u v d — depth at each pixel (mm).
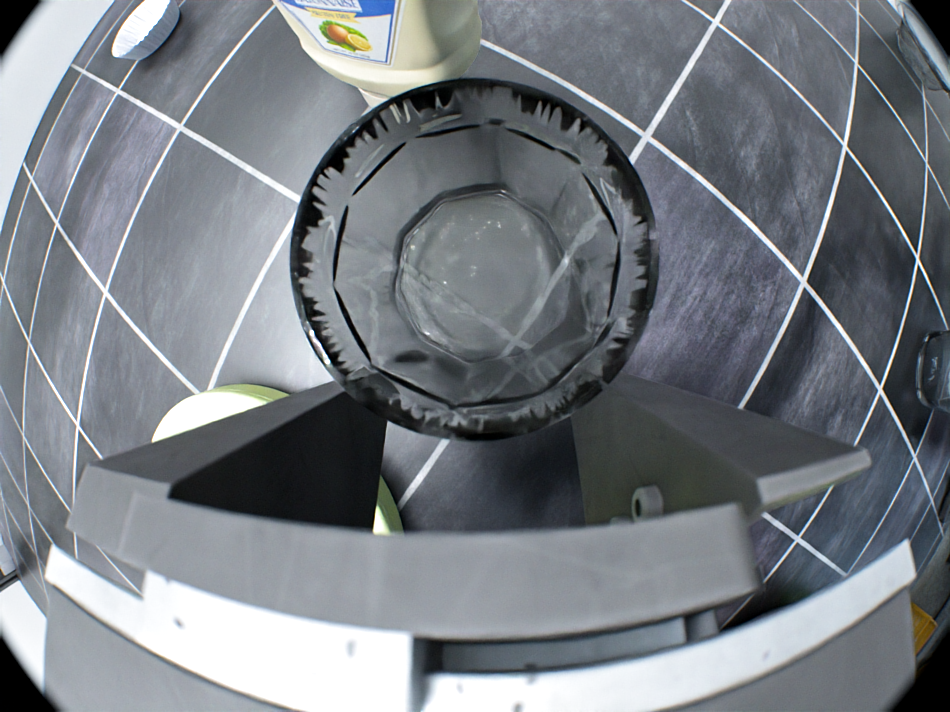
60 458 194
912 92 133
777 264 162
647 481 57
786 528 175
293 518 57
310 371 175
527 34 156
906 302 157
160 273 174
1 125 114
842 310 162
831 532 174
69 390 186
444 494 178
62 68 153
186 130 166
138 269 175
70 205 173
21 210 176
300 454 63
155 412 182
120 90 163
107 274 176
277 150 166
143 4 136
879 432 167
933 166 141
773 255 162
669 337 168
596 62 156
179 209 170
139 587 201
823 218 157
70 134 167
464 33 101
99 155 169
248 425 56
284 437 58
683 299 166
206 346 177
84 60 160
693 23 150
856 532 174
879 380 164
